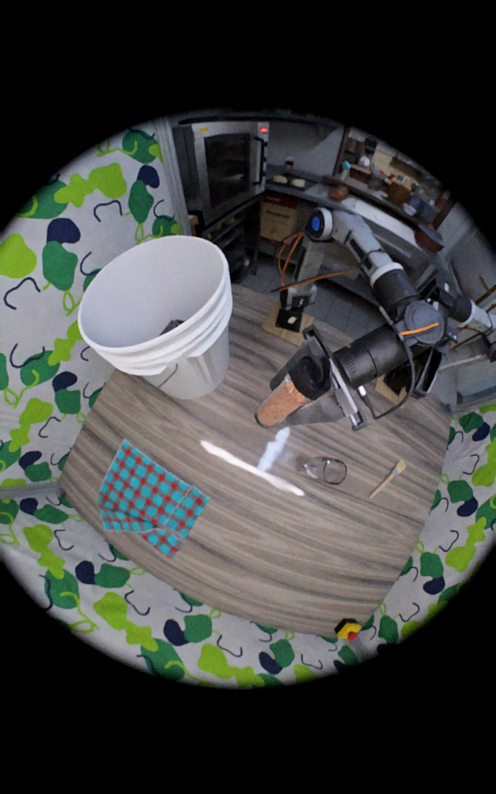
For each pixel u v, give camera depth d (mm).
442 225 673
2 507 229
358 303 1610
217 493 520
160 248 347
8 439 282
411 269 1178
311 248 339
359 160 1410
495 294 391
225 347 474
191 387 487
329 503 507
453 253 741
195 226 754
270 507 509
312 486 523
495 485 247
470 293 593
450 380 1406
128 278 373
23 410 318
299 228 1529
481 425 391
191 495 510
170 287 468
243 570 452
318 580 434
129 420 575
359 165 1426
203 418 578
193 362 370
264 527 492
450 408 554
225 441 560
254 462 544
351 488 517
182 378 413
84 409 552
